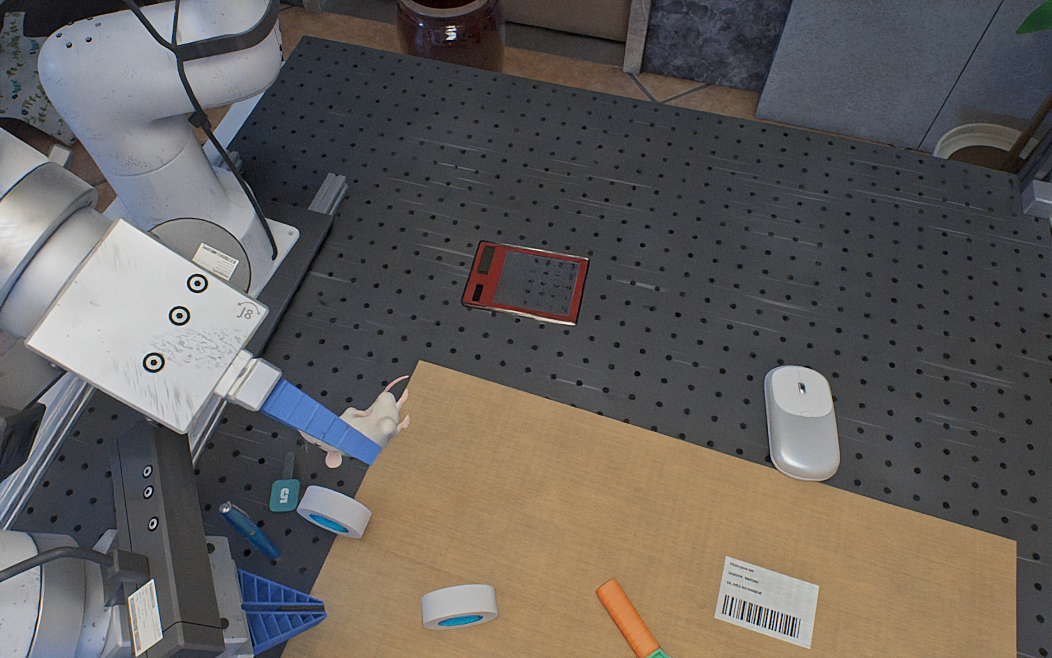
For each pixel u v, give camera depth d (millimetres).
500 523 634
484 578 611
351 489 656
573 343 732
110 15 529
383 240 803
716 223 810
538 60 2169
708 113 900
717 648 580
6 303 288
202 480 662
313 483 660
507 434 677
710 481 652
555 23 2208
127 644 348
